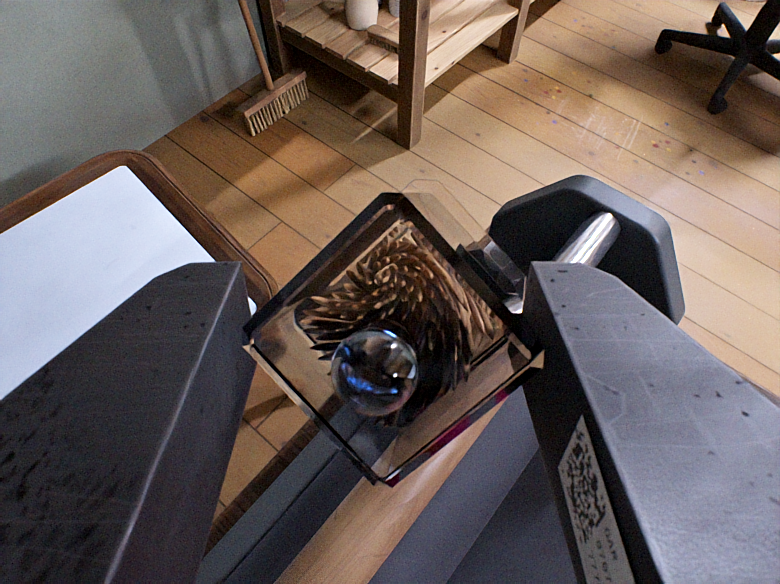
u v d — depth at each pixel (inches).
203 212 41.37
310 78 75.47
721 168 67.16
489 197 64.00
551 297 3.61
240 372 3.93
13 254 39.59
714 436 2.65
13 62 50.07
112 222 41.30
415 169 66.28
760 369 52.48
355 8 64.59
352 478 10.52
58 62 53.40
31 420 2.70
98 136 61.71
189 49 64.77
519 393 11.40
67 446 2.56
